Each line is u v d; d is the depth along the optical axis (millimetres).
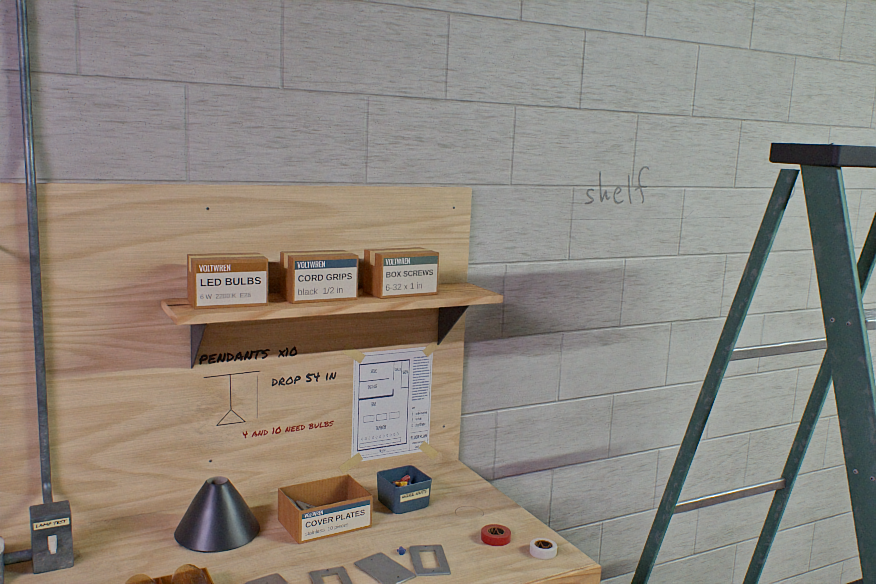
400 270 1829
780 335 2714
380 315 1974
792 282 2692
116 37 1607
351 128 1871
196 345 1716
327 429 1964
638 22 2199
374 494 1934
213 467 1846
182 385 1778
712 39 2333
